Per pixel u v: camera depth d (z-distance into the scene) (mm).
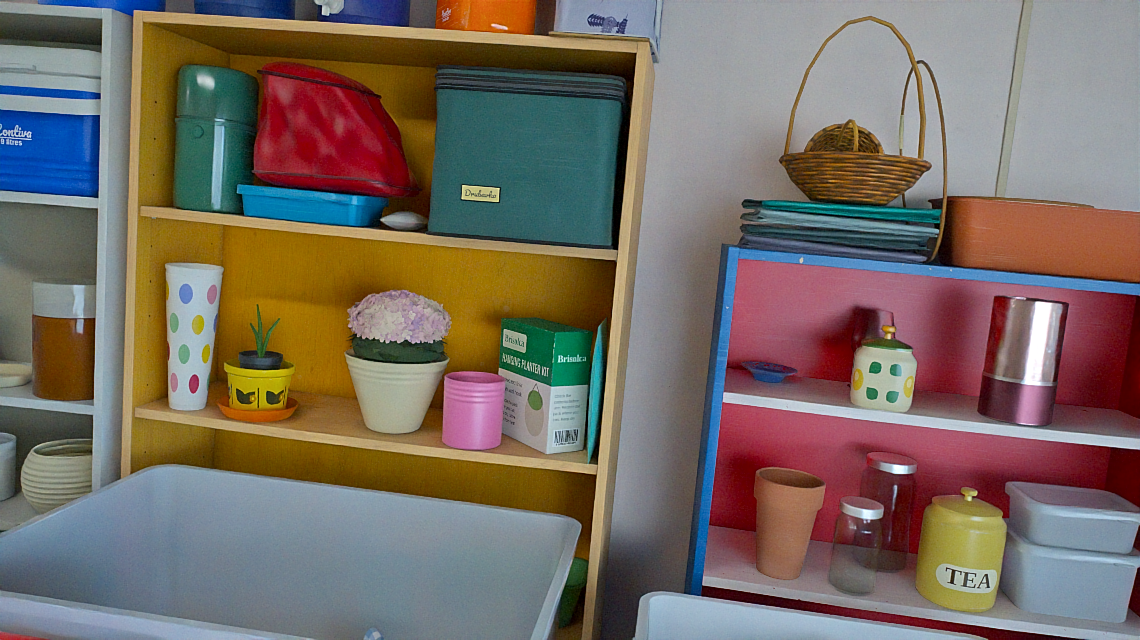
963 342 1646
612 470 1616
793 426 1706
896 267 1387
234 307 1838
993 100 1603
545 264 1738
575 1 1402
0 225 1891
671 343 1731
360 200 1500
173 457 1725
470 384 1491
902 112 1579
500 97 1377
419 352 1538
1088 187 1597
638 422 1757
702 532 1476
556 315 1746
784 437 1711
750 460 1725
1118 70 1570
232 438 1870
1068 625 1426
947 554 1446
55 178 1588
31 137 1581
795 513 1480
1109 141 1584
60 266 1882
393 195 1526
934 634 1310
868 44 1622
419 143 1747
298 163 1506
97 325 1565
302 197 1503
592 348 1744
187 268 1545
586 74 1358
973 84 1605
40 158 1584
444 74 1380
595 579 1489
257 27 1466
